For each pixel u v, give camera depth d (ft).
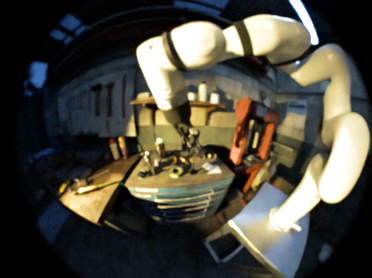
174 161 1.723
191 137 0.655
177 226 2.051
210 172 1.484
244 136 1.684
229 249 1.055
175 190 1.179
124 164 1.591
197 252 1.084
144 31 0.721
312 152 1.244
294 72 0.230
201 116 2.453
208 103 1.689
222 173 1.454
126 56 1.161
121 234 1.028
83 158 1.181
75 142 1.301
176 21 0.649
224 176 1.381
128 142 2.140
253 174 2.827
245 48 0.251
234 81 2.253
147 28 0.654
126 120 1.817
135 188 0.995
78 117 1.091
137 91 1.732
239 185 4.276
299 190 0.291
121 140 1.697
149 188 1.051
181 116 0.536
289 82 1.856
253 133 3.287
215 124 2.661
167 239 1.468
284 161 2.759
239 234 0.426
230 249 1.046
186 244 1.370
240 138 1.793
